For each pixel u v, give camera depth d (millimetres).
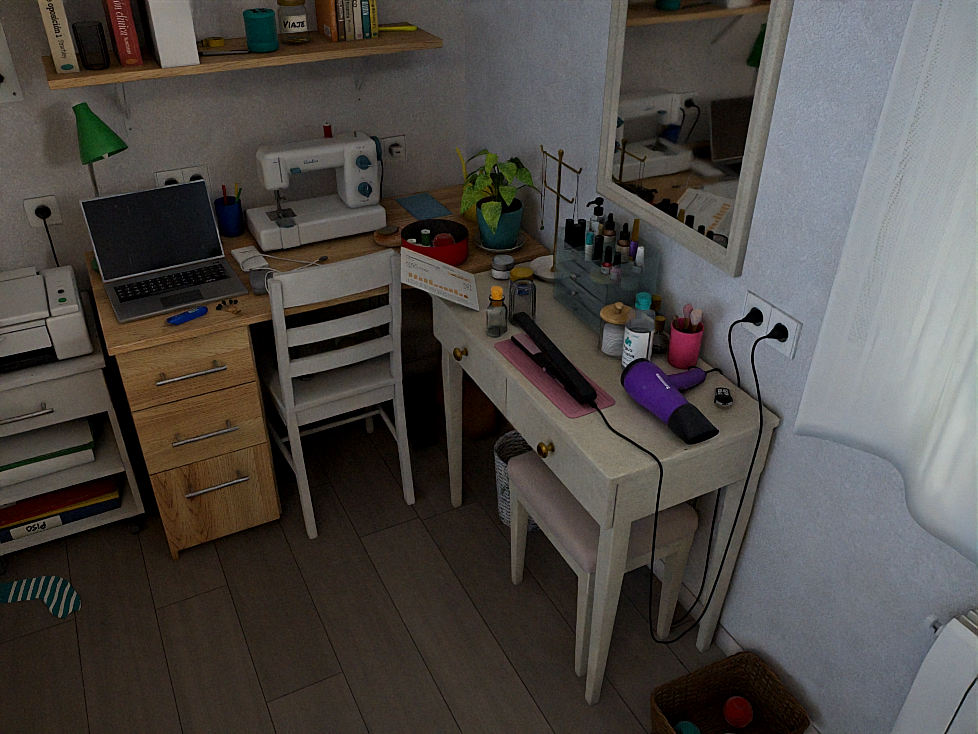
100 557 2402
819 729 1885
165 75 2036
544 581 2339
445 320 2159
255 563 2387
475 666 2104
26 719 1973
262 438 2297
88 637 2170
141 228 2214
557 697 2032
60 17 1927
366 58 2398
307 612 2242
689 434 1598
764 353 1741
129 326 2042
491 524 2525
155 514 2551
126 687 2047
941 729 1403
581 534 1872
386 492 2641
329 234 2431
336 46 2232
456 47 2617
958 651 1349
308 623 2212
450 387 2332
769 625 1956
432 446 2834
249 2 2281
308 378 2357
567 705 2014
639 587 2323
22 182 2244
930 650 1388
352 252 2395
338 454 2795
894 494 1524
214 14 2256
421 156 2748
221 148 2440
